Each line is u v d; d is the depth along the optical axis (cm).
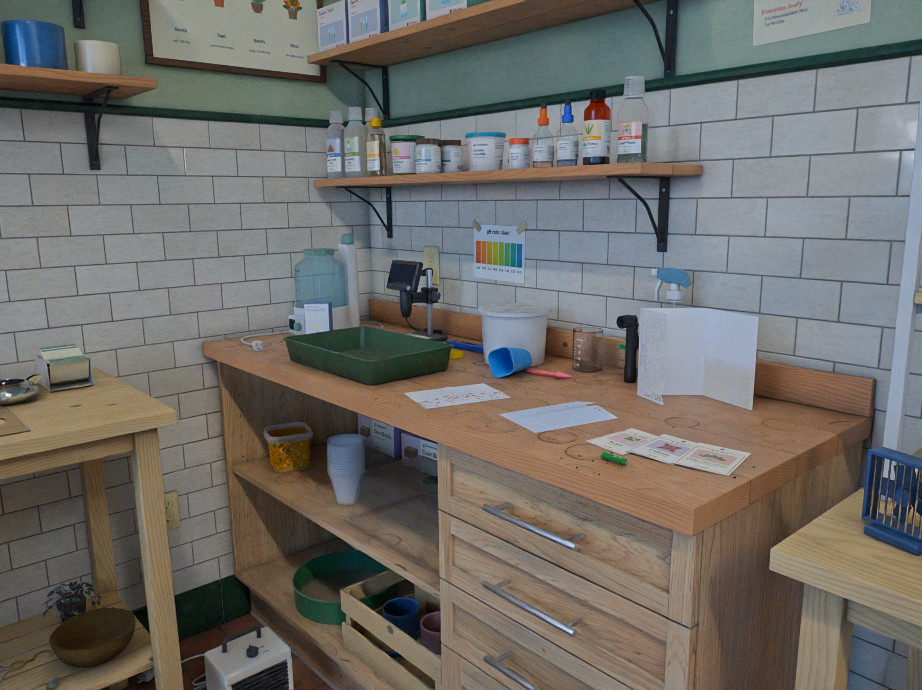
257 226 217.7
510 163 167.7
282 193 221.4
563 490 113.9
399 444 226.5
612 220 170.3
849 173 130.5
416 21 182.0
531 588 123.9
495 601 130.4
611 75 165.2
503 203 196.0
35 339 182.9
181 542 216.0
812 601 87.8
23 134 175.1
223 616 228.7
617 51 163.2
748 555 108.2
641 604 105.5
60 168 181.2
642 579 105.6
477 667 137.6
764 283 145.1
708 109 148.7
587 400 145.4
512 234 195.0
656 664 106.0
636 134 142.7
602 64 166.6
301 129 222.6
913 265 94.2
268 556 233.5
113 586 193.0
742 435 123.1
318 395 163.9
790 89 136.0
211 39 200.8
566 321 185.5
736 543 105.0
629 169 138.9
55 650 156.4
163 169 197.5
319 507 190.0
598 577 111.0
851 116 128.9
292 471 215.6
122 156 190.2
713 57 146.6
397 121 223.4
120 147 189.6
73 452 140.9
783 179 139.4
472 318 208.8
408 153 195.9
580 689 118.5
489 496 128.7
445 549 139.5
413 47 196.9
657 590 103.0
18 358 181.1
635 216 165.5
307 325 196.5
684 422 130.5
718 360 143.4
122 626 169.4
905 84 122.0
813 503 121.9
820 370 138.3
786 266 141.3
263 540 231.5
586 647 115.0
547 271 187.7
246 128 211.1
